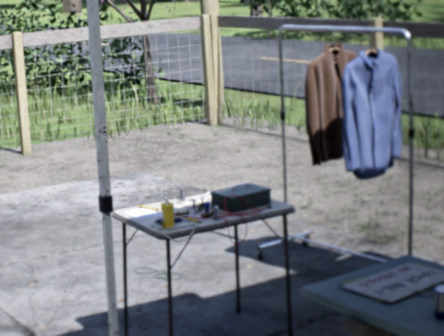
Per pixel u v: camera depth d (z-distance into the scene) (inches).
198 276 230.94
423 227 252.53
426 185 298.57
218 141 406.21
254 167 349.68
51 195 328.76
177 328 197.55
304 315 197.71
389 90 214.40
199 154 381.66
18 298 223.97
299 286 216.54
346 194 297.96
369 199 288.89
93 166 373.26
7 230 286.50
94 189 333.50
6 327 204.96
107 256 130.35
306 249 244.53
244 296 213.61
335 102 221.48
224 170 348.76
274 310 202.71
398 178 312.12
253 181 327.55
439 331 105.82
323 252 240.44
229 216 178.73
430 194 286.17
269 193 184.87
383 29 206.45
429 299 116.91
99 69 127.65
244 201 182.11
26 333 200.70
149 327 199.47
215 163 362.20
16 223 294.12
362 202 284.31
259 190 183.84
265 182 324.55
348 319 117.45
